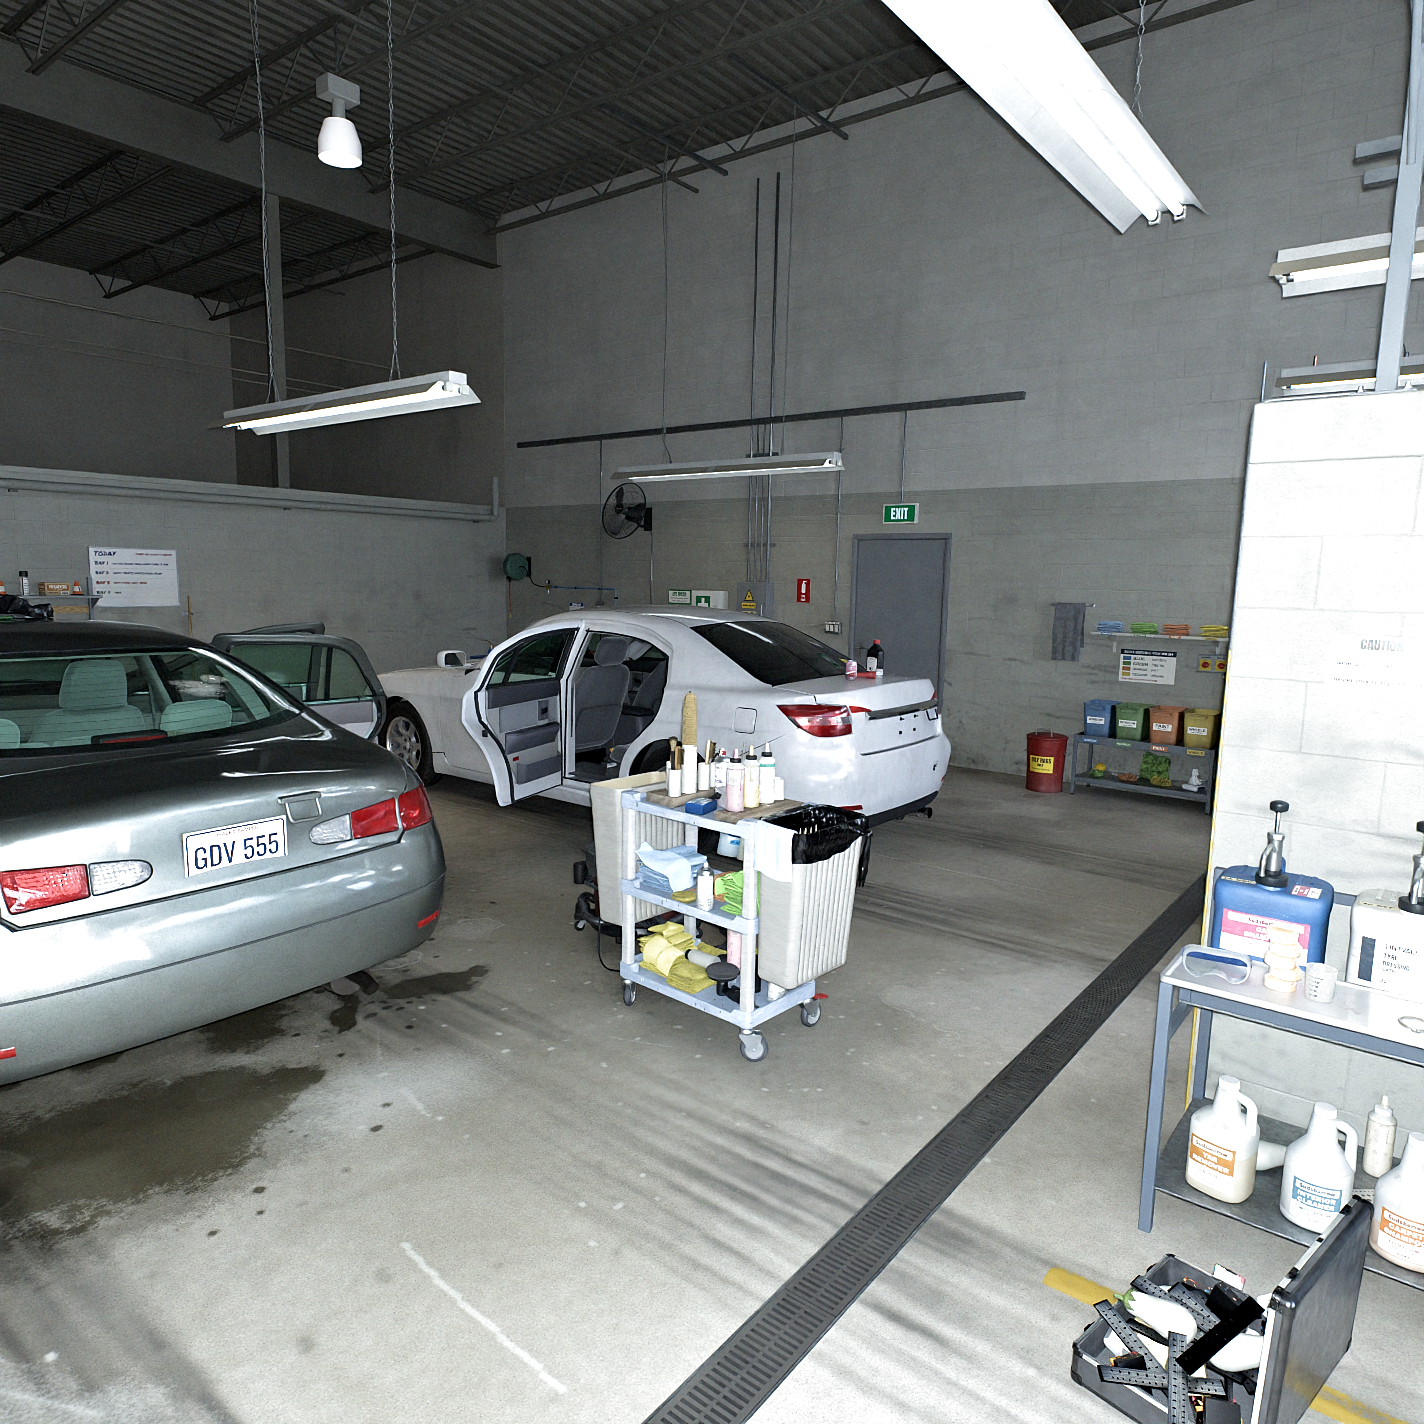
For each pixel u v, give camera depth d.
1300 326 6.944
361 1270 2.368
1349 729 2.695
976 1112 3.127
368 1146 2.876
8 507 8.293
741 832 3.308
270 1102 3.102
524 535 12.256
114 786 2.826
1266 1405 1.774
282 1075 3.268
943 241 8.510
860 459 9.222
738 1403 2.010
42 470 8.456
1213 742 7.294
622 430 11.058
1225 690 2.878
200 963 2.774
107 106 8.658
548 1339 2.167
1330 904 2.552
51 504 8.537
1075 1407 2.016
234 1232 2.494
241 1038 3.518
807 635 6.818
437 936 4.532
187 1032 3.555
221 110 9.380
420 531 11.485
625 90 7.882
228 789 2.922
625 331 10.884
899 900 5.167
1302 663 2.749
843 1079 3.314
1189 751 7.249
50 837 2.561
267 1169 2.757
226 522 9.726
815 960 3.349
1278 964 2.396
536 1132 2.965
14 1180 2.686
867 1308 2.278
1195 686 7.605
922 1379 2.079
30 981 2.483
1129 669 7.891
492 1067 3.348
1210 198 7.213
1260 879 2.593
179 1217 2.547
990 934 4.697
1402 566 2.586
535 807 7.043
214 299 16.017
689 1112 3.092
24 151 10.441
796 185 9.358
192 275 14.722
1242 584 2.823
